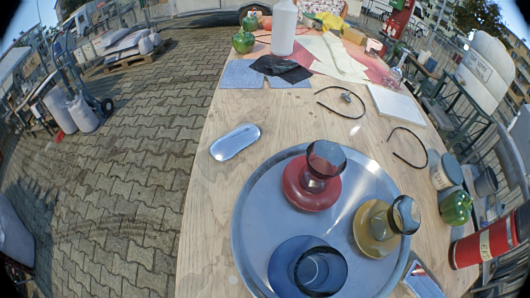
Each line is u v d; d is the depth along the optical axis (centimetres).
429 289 15.7
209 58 214.2
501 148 54.6
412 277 18.1
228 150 32.6
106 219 86.7
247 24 72.1
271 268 21.4
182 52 231.5
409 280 17.9
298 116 41.2
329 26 79.3
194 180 30.4
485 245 10.9
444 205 25.2
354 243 24.6
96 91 179.4
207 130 37.4
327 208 26.7
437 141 40.7
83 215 83.1
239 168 32.4
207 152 34.1
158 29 344.7
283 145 36.0
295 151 33.7
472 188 90.8
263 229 25.9
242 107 42.1
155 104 156.7
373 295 18.9
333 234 25.6
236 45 55.5
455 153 142.2
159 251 82.6
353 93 48.6
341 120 41.5
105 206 92.1
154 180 109.6
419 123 42.8
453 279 16.6
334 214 27.6
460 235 22.7
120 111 150.8
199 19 369.1
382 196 29.6
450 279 16.9
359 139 38.2
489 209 68.4
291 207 28.2
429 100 143.7
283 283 20.5
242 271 20.9
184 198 104.5
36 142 115.0
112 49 186.6
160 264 78.0
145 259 77.8
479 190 82.7
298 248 23.7
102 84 189.8
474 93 85.5
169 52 235.5
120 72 206.7
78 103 102.0
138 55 208.3
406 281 18.0
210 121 39.0
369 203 27.4
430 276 17.4
